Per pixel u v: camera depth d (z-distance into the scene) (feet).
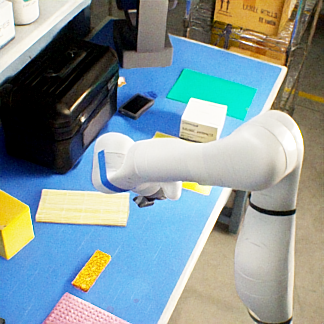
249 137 2.621
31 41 4.064
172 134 6.395
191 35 13.711
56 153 5.515
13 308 4.679
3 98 5.350
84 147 5.806
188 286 8.606
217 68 7.399
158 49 6.894
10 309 4.671
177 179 3.053
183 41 7.795
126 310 4.753
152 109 6.684
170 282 4.987
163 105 6.755
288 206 2.919
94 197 5.591
